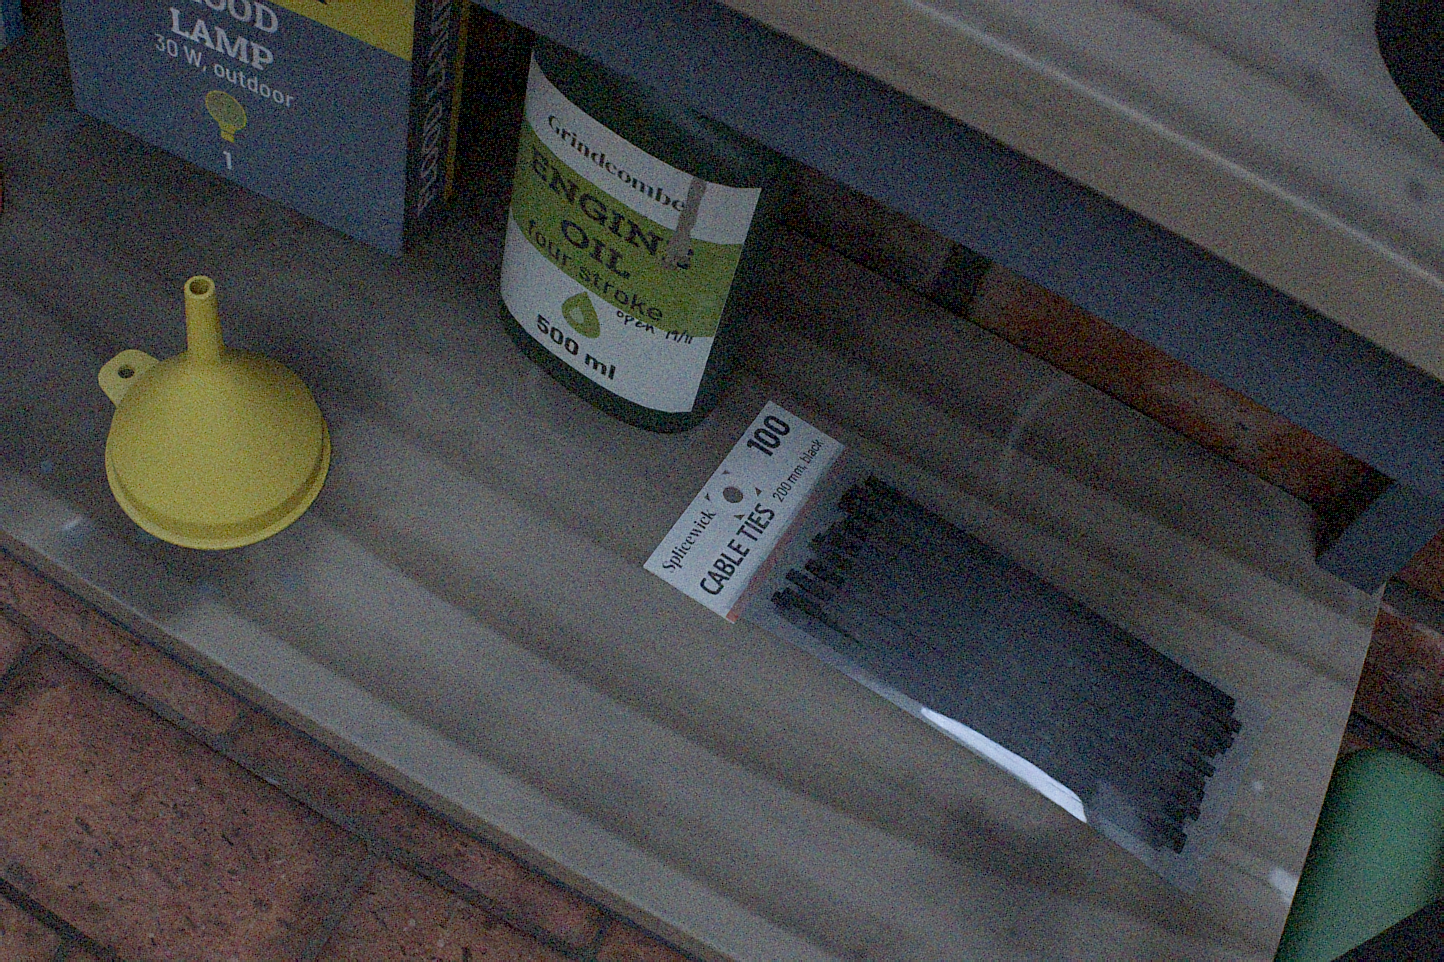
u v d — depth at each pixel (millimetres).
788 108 258
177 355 566
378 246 656
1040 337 696
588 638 585
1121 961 558
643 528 614
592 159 531
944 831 572
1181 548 659
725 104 264
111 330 613
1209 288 245
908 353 684
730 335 590
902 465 653
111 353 608
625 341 592
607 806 553
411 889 764
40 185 643
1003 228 256
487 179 690
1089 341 684
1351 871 667
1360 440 253
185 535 570
